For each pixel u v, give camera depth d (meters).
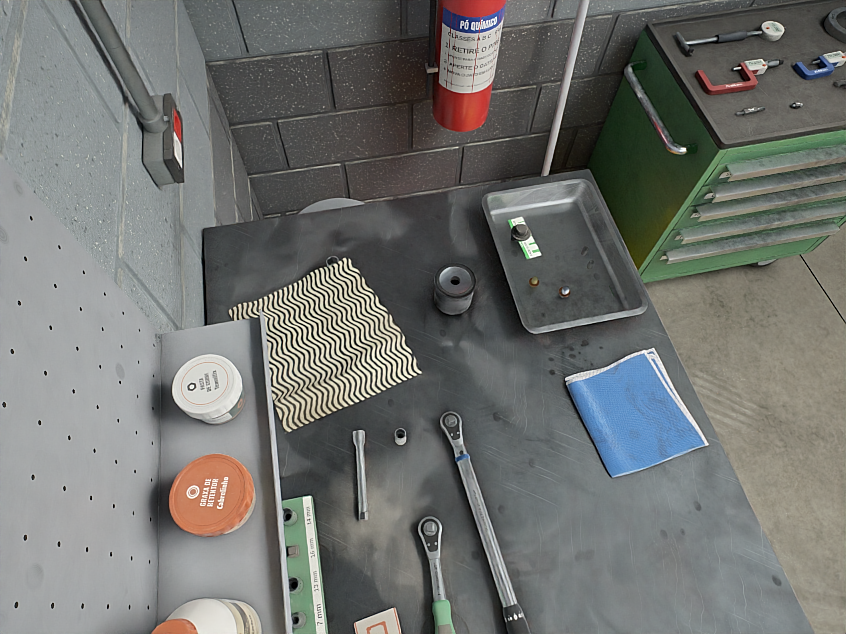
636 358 0.900
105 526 0.456
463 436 0.840
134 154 0.744
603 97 1.774
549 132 1.861
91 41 0.673
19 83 0.492
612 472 0.814
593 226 1.026
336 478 0.806
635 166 1.679
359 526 0.776
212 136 1.294
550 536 0.775
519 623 0.701
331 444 0.830
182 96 1.073
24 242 0.414
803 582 1.563
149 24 0.940
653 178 1.598
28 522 0.362
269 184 1.789
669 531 0.782
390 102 1.608
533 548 0.767
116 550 0.467
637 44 1.565
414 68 1.526
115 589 0.455
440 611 0.709
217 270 0.972
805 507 1.659
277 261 0.983
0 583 0.329
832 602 1.542
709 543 0.776
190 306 0.870
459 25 1.249
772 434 1.762
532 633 0.720
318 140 1.675
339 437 0.835
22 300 0.398
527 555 0.763
